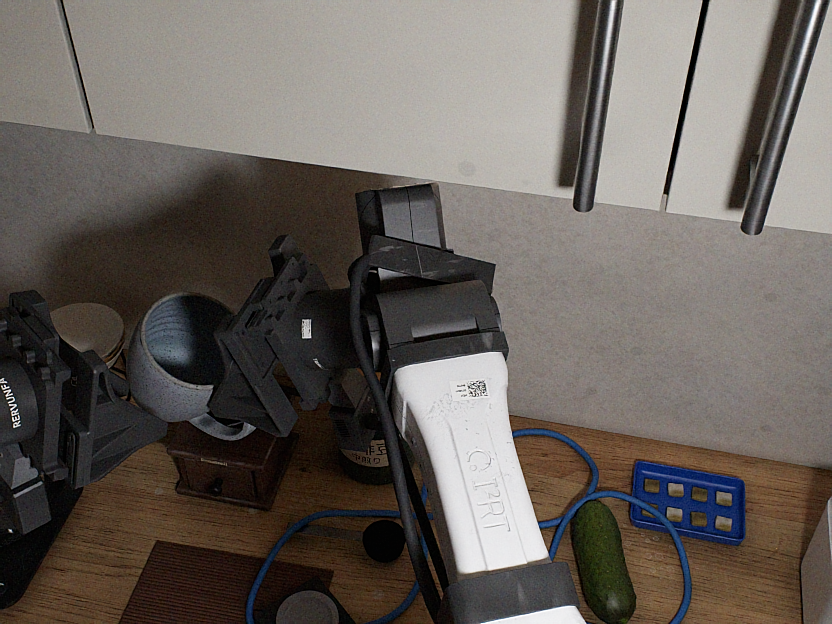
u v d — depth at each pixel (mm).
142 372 791
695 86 579
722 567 1110
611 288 1097
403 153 653
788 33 547
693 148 605
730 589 1090
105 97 677
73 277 1276
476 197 1057
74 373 770
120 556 1119
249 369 717
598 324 1134
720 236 1023
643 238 1045
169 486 1187
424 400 582
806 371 1113
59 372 672
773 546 1129
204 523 1150
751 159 599
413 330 613
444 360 599
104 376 680
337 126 651
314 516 1124
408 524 585
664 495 1175
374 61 614
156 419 765
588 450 1224
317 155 669
